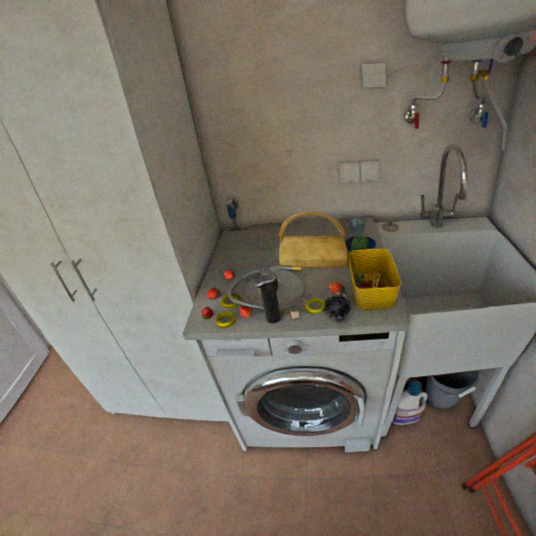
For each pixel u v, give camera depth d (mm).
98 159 795
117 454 1505
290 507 1216
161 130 887
